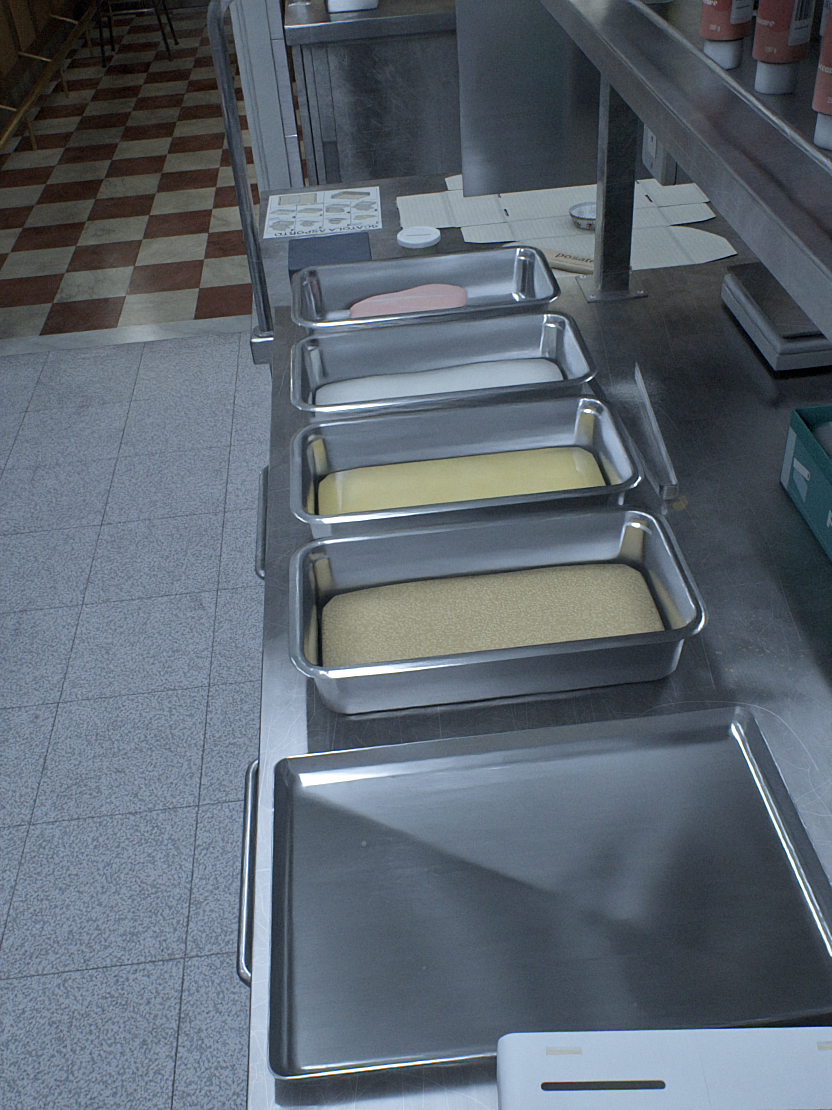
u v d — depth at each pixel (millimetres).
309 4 2954
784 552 978
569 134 1412
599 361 1278
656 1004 650
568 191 1875
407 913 710
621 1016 645
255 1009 667
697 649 888
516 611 909
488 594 926
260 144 3071
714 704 839
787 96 733
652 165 928
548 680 844
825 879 691
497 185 1445
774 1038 532
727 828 745
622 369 1259
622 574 939
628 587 926
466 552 942
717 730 812
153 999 1648
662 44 860
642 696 851
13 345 3458
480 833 756
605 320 1360
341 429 1084
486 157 1421
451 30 2823
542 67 1358
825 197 588
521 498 960
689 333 1318
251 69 2947
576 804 770
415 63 2870
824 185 602
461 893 719
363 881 732
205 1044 1586
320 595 944
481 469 1086
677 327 1332
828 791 766
